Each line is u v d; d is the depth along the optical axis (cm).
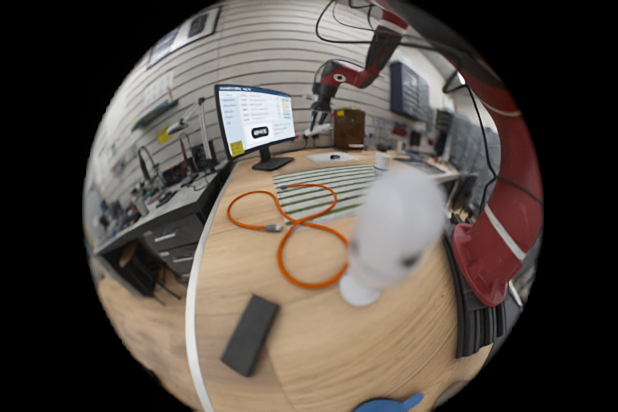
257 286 16.0
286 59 45.0
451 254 15.2
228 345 7.7
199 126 51.2
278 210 30.6
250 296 14.6
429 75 60.5
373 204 6.8
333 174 47.5
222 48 21.7
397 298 13.4
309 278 17.3
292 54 42.7
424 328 8.5
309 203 32.4
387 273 7.2
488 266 5.9
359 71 28.7
